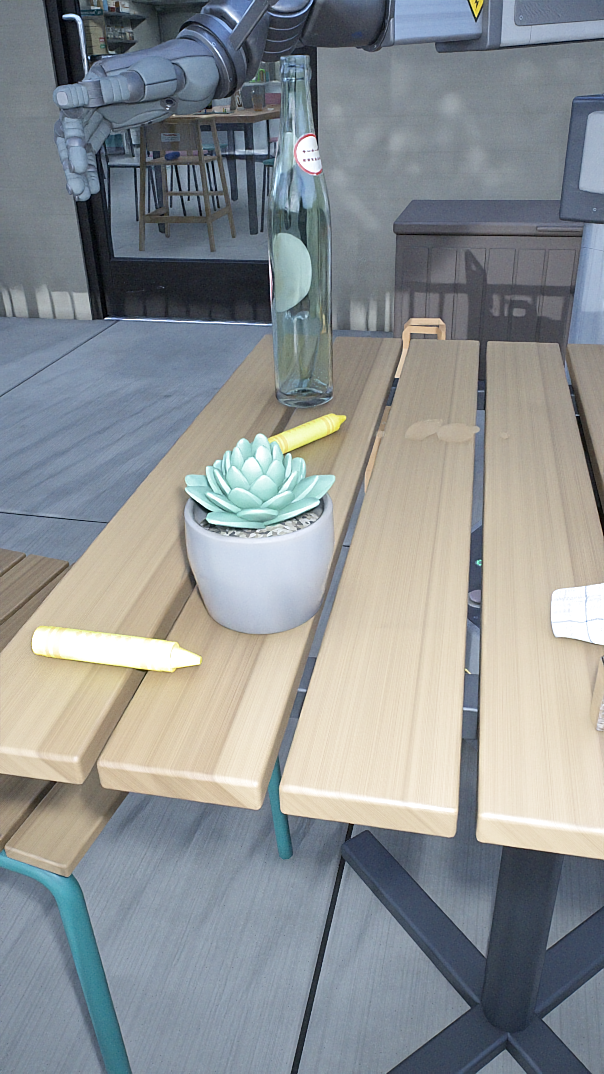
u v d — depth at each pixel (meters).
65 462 2.428
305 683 0.443
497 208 2.906
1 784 0.726
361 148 3.189
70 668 0.431
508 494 0.590
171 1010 1.002
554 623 0.440
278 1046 0.962
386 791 0.352
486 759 0.366
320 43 0.756
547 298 2.748
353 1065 0.941
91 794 0.713
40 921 1.113
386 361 0.861
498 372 0.821
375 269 3.403
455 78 2.999
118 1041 0.767
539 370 0.823
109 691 0.414
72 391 2.970
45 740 0.385
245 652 0.439
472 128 3.065
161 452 2.471
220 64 0.680
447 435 0.682
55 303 3.823
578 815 0.338
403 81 3.043
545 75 2.929
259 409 0.751
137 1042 0.970
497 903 0.858
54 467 2.399
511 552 0.520
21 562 1.057
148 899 1.137
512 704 0.397
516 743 0.375
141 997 1.017
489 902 1.118
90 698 0.410
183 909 1.122
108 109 0.672
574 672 0.417
